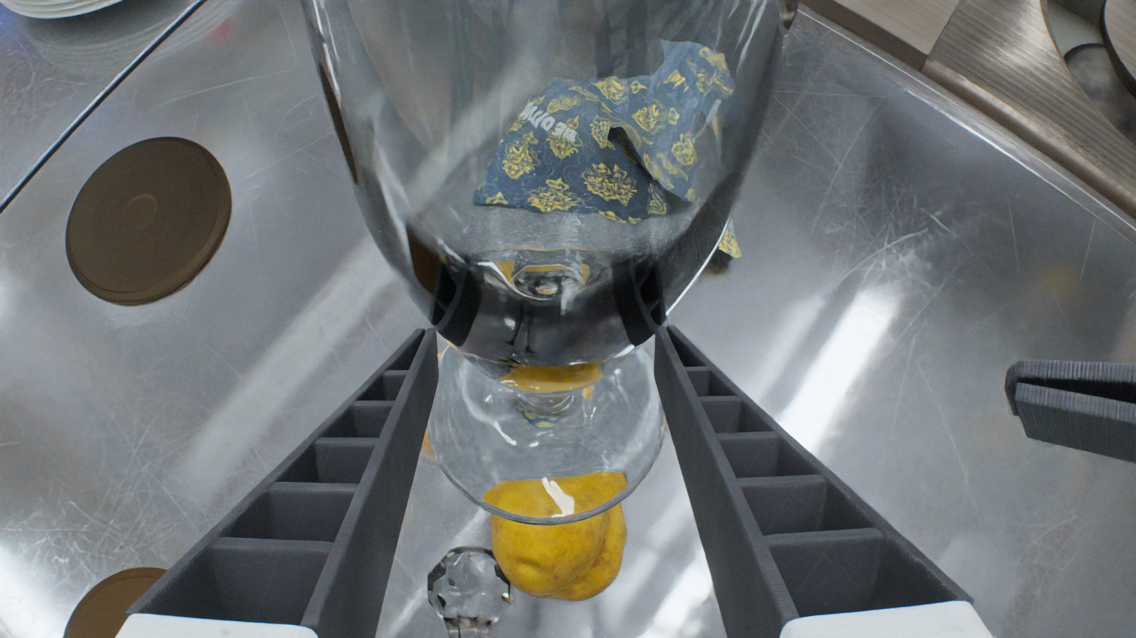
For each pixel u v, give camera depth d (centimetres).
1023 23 55.2
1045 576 41.6
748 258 48.7
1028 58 53.9
